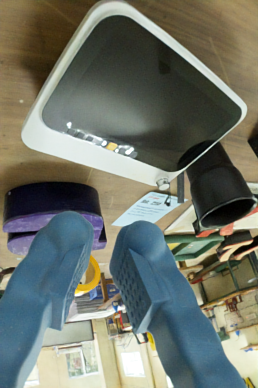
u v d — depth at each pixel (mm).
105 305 3497
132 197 498
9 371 57
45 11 194
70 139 252
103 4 154
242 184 339
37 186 392
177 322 82
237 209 394
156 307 88
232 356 4259
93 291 4076
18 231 394
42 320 75
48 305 79
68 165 379
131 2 203
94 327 5272
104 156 284
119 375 8973
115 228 603
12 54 220
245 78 302
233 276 3768
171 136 276
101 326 5286
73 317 4630
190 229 701
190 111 251
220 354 75
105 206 506
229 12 223
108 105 224
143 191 487
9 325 67
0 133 298
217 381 66
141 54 189
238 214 391
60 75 190
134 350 7931
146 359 7020
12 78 241
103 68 192
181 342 77
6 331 65
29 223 380
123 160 297
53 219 99
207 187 347
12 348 62
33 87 257
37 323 71
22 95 262
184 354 74
